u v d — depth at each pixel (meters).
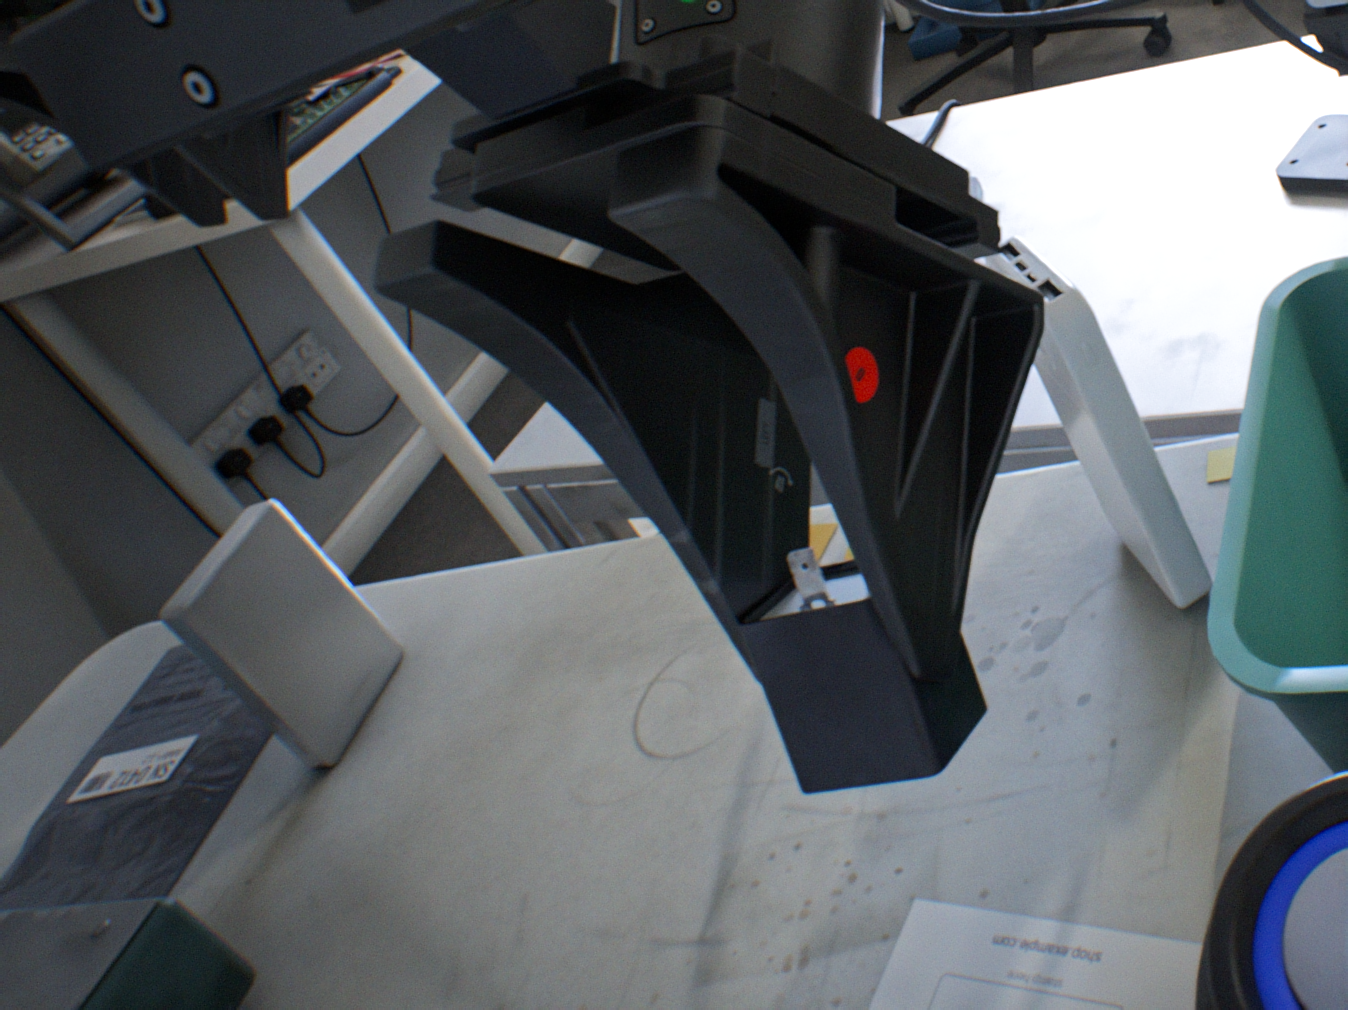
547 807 0.528
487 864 0.514
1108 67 2.812
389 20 0.185
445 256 0.240
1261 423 0.436
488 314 0.250
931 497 0.270
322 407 2.236
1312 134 0.843
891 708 0.262
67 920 0.480
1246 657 0.359
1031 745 0.468
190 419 2.019
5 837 0.643
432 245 0.239
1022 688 0.491
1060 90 1.067
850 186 0.237
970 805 0.456
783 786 0.493
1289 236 0.774
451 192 0.253
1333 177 0.791
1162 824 0.424
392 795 0.568
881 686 0.262
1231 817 0.417
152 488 1.943
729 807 0.494
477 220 2.660
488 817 0.536
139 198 1.688
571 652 0.605
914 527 0.264
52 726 0.712
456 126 0.246
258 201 0.573
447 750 0.579
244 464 2.039
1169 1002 0.375
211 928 0.540
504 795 0.543
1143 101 0.995
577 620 0.623
